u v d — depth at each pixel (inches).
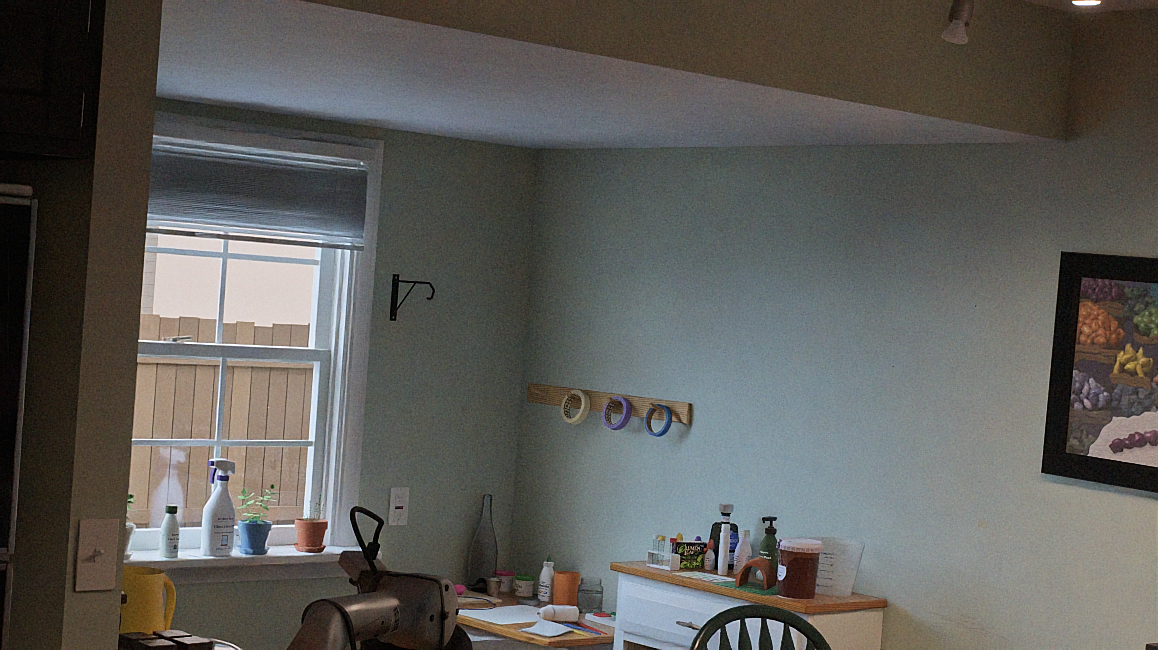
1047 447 184.36
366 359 227.85
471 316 238.62
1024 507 187.29
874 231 202.83
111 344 123.41
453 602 69.96
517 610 225.68
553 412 239.61
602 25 146.04
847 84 164.59
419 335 233.56
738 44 155.70
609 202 233.72
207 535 211.17
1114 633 179.20
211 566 210.31
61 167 125.27
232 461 213.29
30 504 126.38
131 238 123.91
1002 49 178.40
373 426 229.87
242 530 214.89
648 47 149.27
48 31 117.93
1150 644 161.53
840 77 163.96
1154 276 176.25
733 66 155.47
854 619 195.94
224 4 132.84
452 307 236.61
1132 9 180.52
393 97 190.31
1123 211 180.57
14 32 116.38
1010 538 188.33
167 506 208.36
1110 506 180.16
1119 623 178.86
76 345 122.60
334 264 228.47
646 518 226.44
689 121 193.02
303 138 220.40
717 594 200.71
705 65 153.40
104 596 124.08
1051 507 184.99
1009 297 189.73
